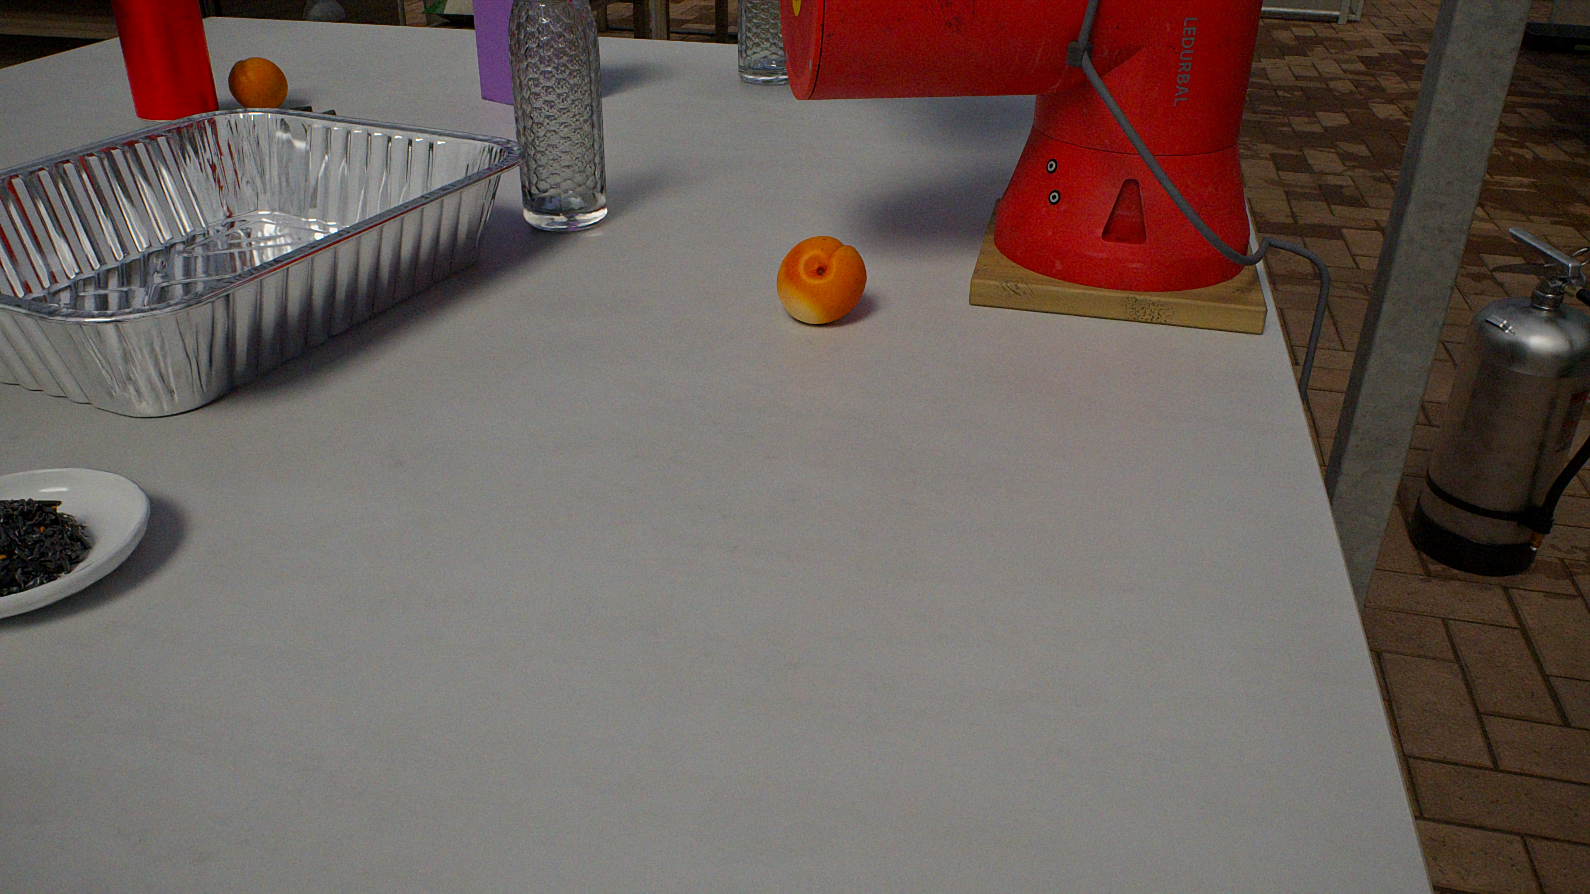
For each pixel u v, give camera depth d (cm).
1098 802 36.9
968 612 45.2
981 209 86.9
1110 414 59.3
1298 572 47.7
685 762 38.2
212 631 43.6
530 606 45.2
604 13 573.8
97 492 49.9
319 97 114.6
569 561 47.8
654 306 70.5
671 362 63.9
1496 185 377.1
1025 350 65.7
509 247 78.9
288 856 34.6
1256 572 47.6
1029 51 63.7
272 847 34.9
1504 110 465.5
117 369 55.4
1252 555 48.7
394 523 50.0
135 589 45.8
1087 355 65.3
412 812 36.2
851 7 60.7
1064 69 65.2
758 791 37.1
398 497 51.8
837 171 94.7
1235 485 53.5
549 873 34.2
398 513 50.7
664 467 54.3
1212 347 66.4
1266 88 490.6
